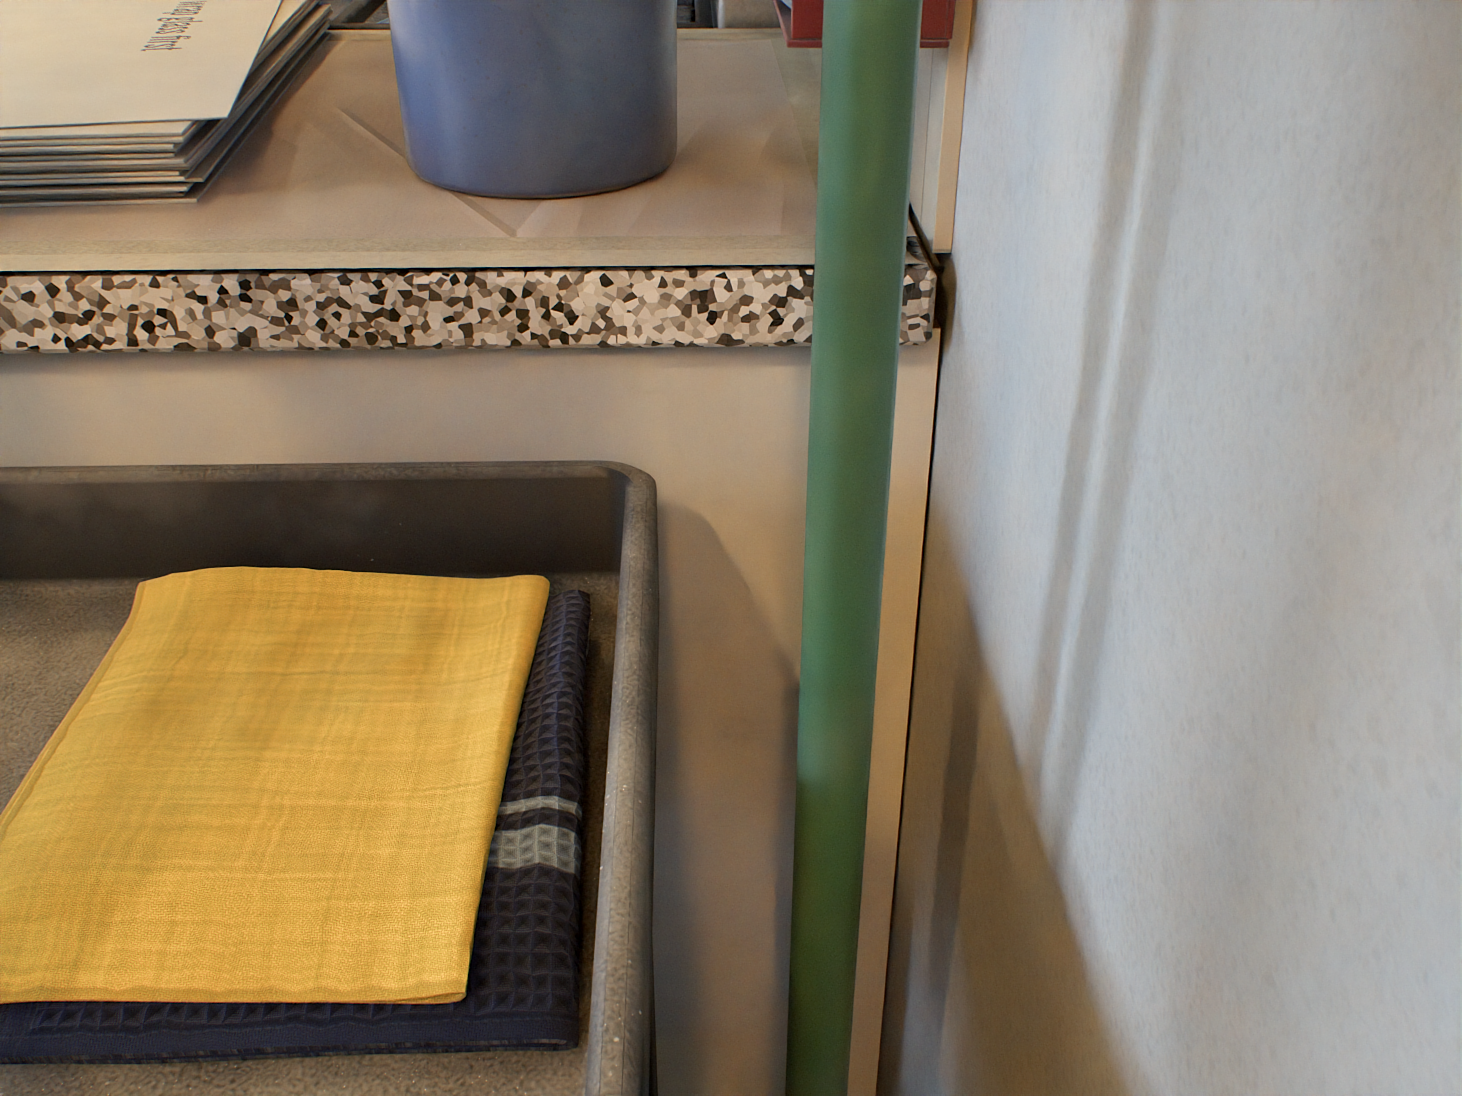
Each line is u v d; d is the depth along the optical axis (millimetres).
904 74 315
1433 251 203
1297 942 252
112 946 392
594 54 600
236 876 408
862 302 339
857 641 389
